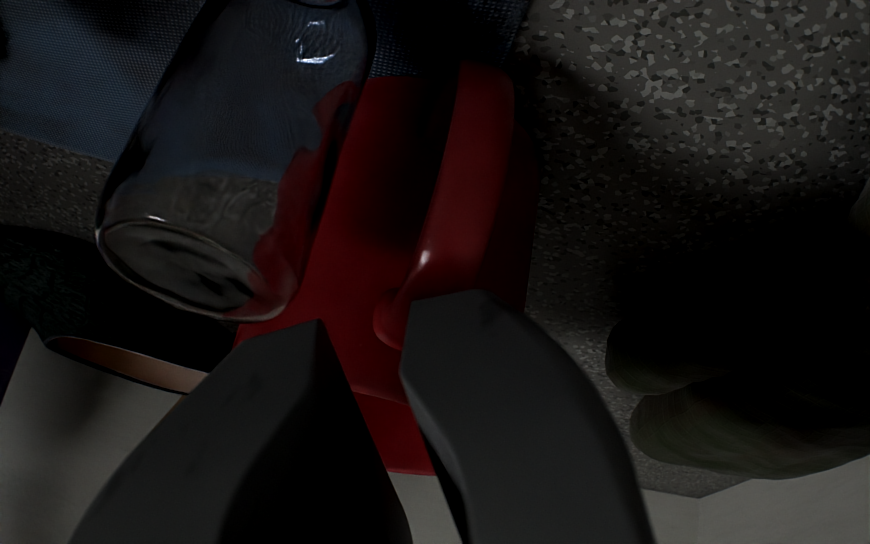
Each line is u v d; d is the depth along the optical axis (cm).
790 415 25.5
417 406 9.2
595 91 20.7
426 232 14.8
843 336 21.4
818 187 22.1
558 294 31.4
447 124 19.5
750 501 50.3
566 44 19.4
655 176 23.4
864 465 39.0
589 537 6.4
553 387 8.6
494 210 15.1
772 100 19.4
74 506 46.2
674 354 26.8
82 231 34.7
